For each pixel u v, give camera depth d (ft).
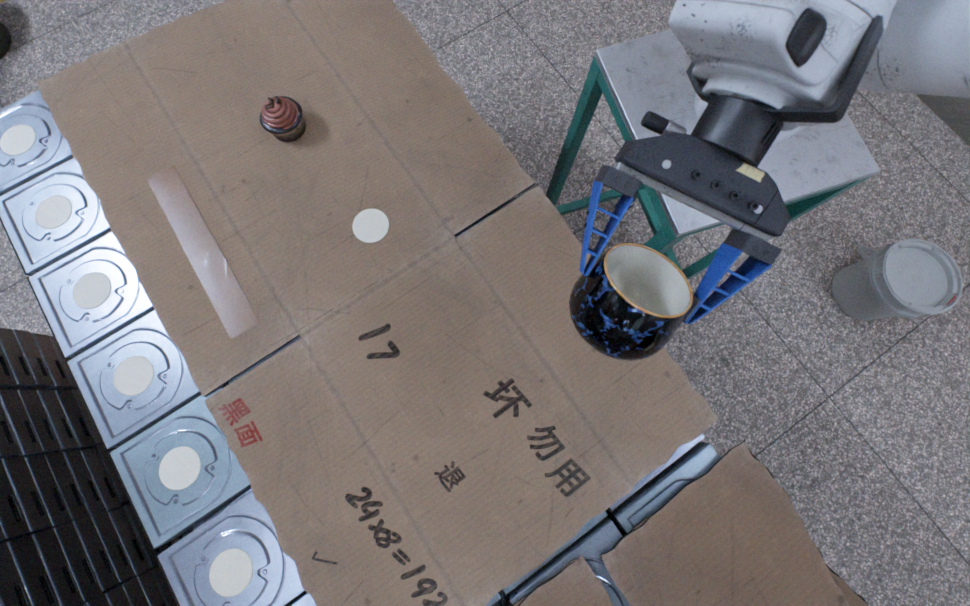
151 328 2.150
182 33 2.530
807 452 5.078
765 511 1.949
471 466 1.999
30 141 2.384
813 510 4.935
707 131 0.950
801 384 5.258
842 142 2.573
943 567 4.812
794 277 5.568
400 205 2.293
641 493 2.035
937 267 4.862
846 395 5.233
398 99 2.443
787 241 5.680
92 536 2.881
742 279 1.059
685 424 2.053
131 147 2.358
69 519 2.804
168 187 2.299
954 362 5.335
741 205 0.976
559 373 2.098
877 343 5.381
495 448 2.018
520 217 2.283
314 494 1.965
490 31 6.396
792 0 0.687
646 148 0.960
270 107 2.196
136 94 2.431
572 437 2.032
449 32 6.386
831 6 0.787
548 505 1.964
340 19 2.559
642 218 5.737
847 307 5.366
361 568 1.899
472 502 1.963
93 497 3.054
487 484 1.982
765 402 5.205
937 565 4.816
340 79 2.468
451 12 6.468
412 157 2.357
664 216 2.539
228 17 2.557
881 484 5.005
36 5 6.432
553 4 6.518
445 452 2.013
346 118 2.411
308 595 1.889
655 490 1.999
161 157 2.345
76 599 2.565
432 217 2.278
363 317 2.151
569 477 1.992
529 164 5.904
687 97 2.635
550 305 2.176
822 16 0.738
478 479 1.986
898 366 5.318
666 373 2.103
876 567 4.806
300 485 1.973
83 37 6.310
